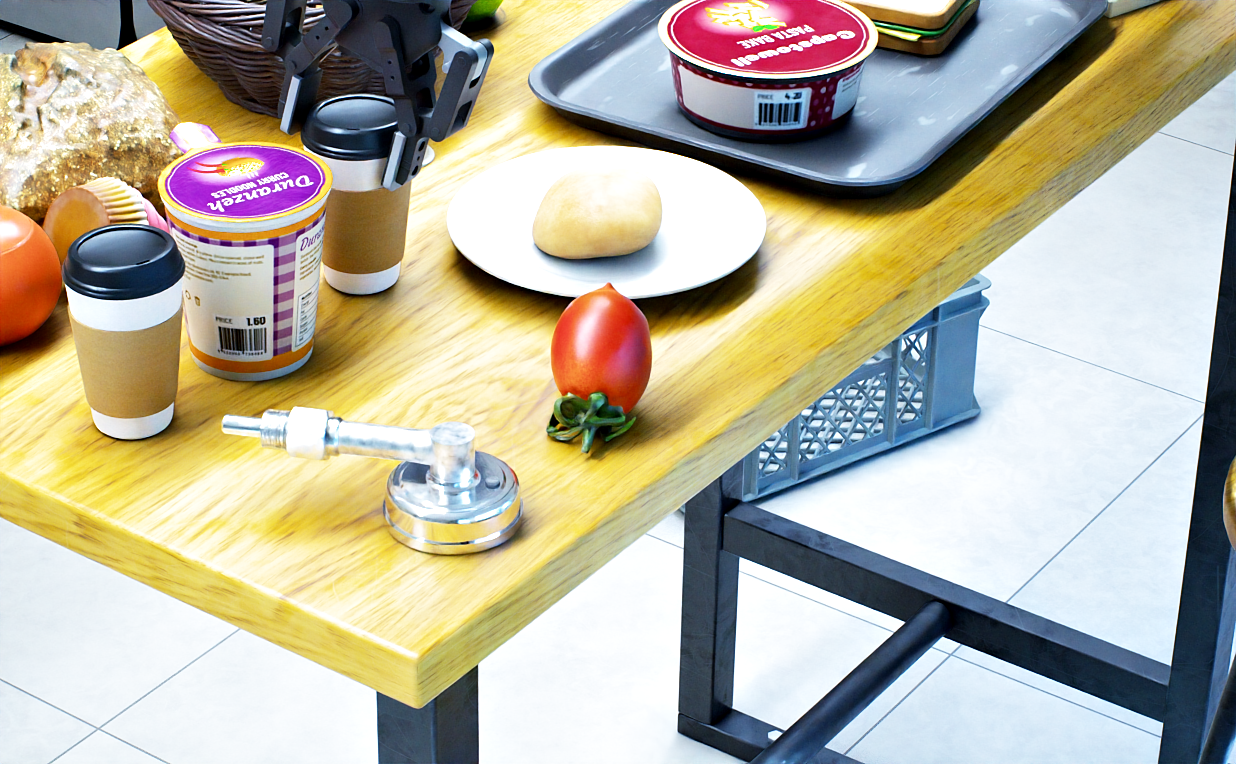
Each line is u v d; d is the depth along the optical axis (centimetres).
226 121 209.5
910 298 192.8
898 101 212.9
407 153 183.4
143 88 197.0
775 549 296.8
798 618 330.6
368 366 183.0
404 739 169.8
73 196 186.8
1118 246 400.8
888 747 312.0
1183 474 355.3
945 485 352.7
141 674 320.0
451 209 194.9
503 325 187.2
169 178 179.1
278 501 170.8
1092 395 369.6
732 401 180.4
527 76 215.9
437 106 180.5
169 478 172.5
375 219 186.6
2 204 191.3
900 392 355.9
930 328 354.3
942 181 203.9
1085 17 221.2
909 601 289.8
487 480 167.9
